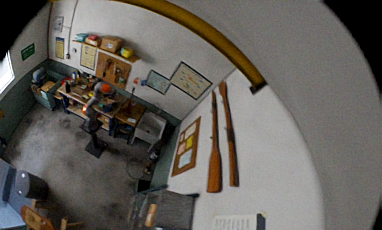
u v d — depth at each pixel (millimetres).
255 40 175
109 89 1310
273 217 441
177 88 1955
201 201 995
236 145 929
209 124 1483
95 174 2038
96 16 648
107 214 1862
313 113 143
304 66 75
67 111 1876
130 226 1608
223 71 1541
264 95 822
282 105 634
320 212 235
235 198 718
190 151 1591
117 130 2722
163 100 2225
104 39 953
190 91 1973
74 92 1491
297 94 189
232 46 675
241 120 988
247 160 771
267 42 127
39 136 1312
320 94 77
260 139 735
